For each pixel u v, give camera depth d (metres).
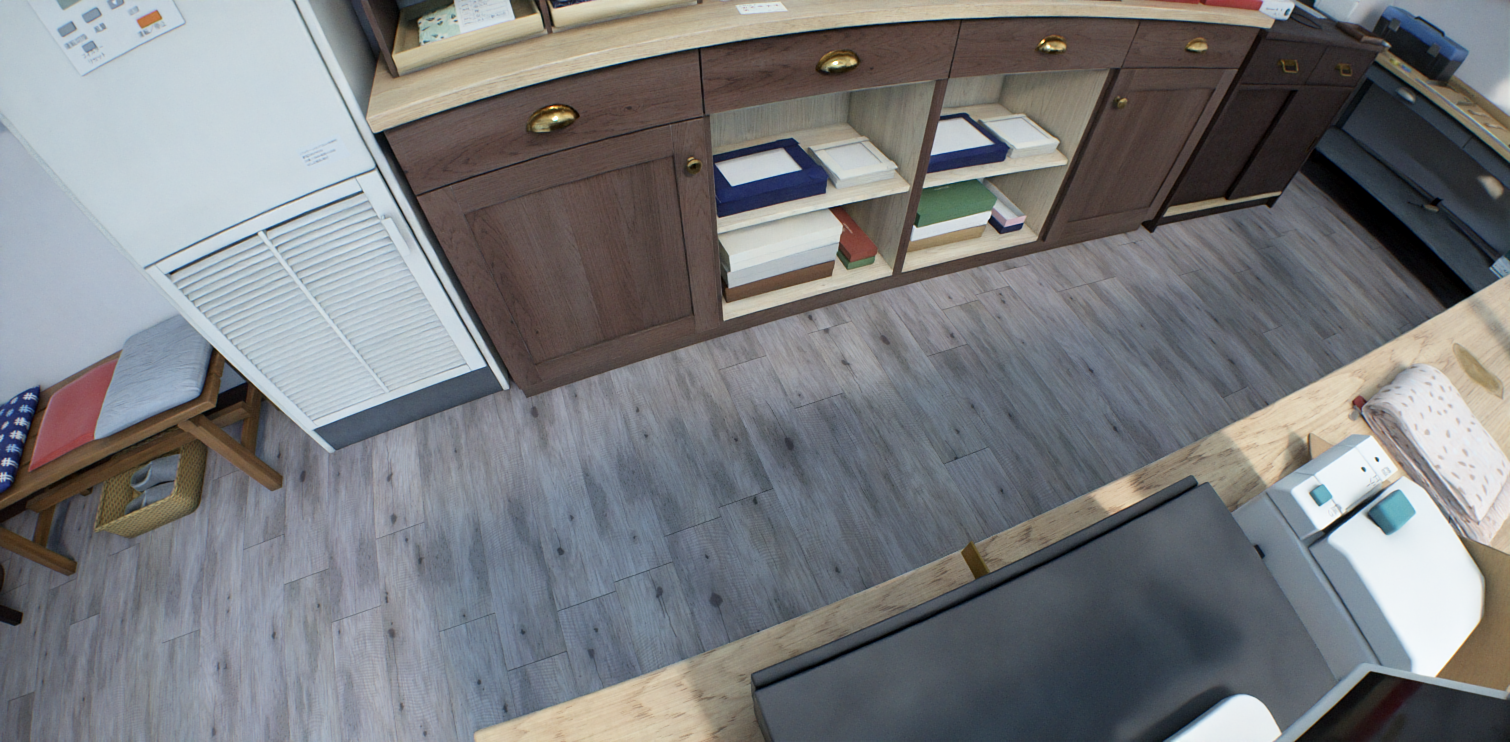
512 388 1.637
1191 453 0.457
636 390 1.620
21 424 1.087
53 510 1.323
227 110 0.746
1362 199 2.260
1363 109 2.076
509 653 1.264
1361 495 0.310
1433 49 1.479
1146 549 0.311
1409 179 1.936
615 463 1.505
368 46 0.986
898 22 1.009
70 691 1.166
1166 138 1.549
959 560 0.416
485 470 1.503
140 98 0.654
